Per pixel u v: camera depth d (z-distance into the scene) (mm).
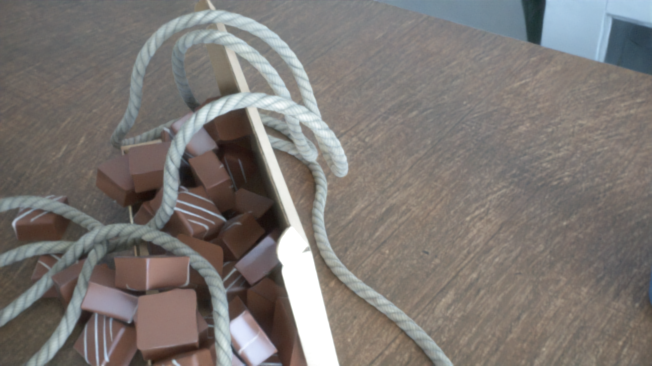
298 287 331
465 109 575
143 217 456
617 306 423
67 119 588
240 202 463
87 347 398
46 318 435
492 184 507
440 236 471
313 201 502
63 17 719
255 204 461
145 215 455
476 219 482
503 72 612
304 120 385
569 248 459
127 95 611
